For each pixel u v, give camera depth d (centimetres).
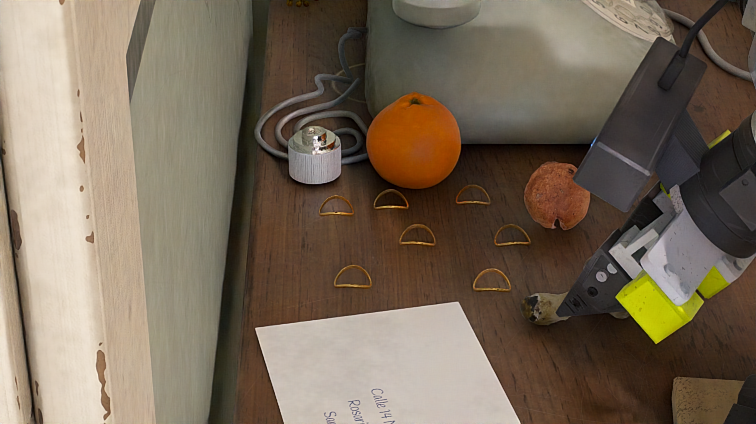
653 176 99.2
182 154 70.8
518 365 81.9
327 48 115.6
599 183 74.7
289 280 88.8
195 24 77.7
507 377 81.0
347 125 105.1
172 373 65.7
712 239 77.9
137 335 40.6
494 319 85.5
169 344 64.7
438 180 96.7
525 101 100.3
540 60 101.0
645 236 77.5
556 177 92.8
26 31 31.4
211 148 86.5
